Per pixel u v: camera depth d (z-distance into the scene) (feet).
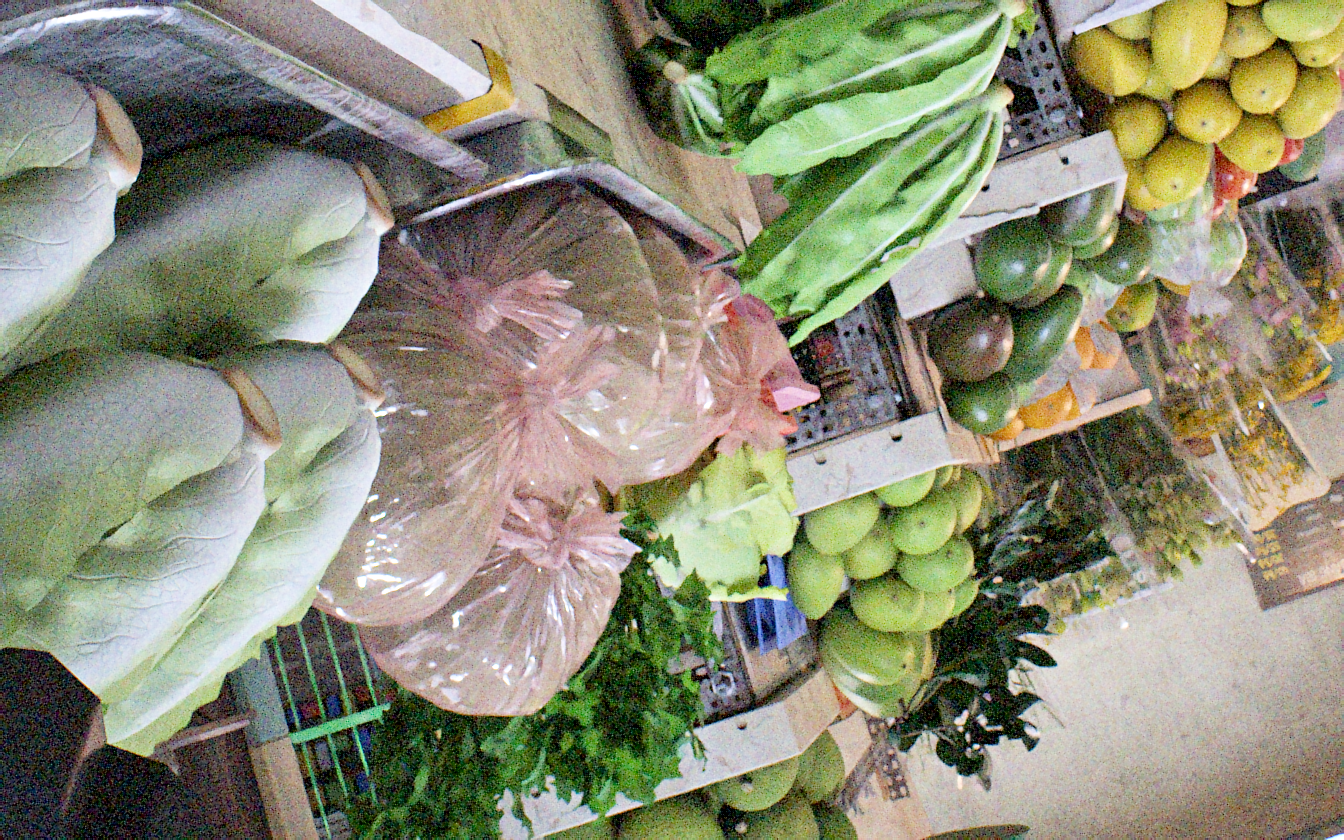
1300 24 9.495
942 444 9.012
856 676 10.600
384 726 5.953
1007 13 6.006
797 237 5.903
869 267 6.001
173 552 2.816
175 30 2.659
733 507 6.343
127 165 2.751
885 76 5.785
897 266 6.083
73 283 2.748
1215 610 26.140
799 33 5.708
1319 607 25.980
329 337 3.797
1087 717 26.112
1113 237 10.094
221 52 2.804
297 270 3.647
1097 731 26.065
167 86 3.331
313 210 3.627
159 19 2.601
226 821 17.178
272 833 17.993
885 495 9.098
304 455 3.318
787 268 5.916
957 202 6.082
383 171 4.084
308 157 3.680
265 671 18.726
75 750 0.313
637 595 5.827
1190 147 9.989
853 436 9.017
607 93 5.560
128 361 2.839
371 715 27.573
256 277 3.590
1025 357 9.788
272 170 3.627
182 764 16.771
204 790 16.990
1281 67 9.796
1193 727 25.922
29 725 0.307
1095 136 9.160
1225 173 10.780
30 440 2.743
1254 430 17.669
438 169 4.054
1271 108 9.846
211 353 3.618
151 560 2.800
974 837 11.100
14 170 2.632
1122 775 25.930
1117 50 9.663
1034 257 9.083
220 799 17.217
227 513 2.857
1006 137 9.151
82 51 3.043
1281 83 9.783
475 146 4.308
